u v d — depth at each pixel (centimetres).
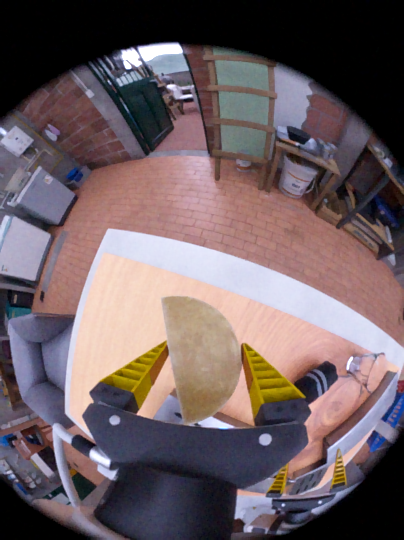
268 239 97.2
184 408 11.5
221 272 28.1
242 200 104.8
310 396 16.0
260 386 8.4
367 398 12.7
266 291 25.7
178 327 14.8
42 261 160.1
